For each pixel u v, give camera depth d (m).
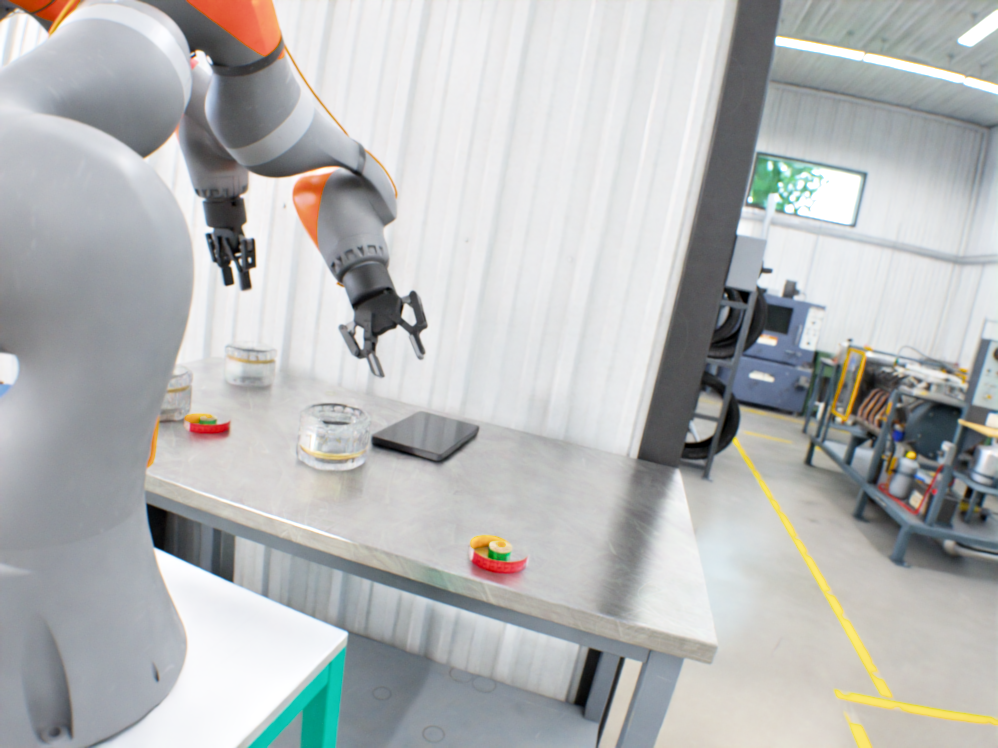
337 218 0.870
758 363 7.317
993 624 2.568
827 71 6.799
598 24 1.244
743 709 1.806
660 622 0.700
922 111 7.182
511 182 1.354
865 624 2.453
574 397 1.402
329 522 0.800
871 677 2.054
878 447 3.760
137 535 0.427
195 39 0.598
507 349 1.421
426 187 1.396
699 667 2.003
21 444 0.336
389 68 1.376
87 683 0.372
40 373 0.337
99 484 0.374
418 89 1.368
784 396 7.305
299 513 0.808
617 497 1.091
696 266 1.269
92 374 0.347
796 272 7.931
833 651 2.209
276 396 1.326
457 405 1.455
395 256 1.450
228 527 0.859
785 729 1.728
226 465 0.914
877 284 7.689
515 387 1.432
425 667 1.535
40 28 1.608
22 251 0.302
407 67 1.345
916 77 6.241
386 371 1.507
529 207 1.347
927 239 7.430
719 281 1.263
